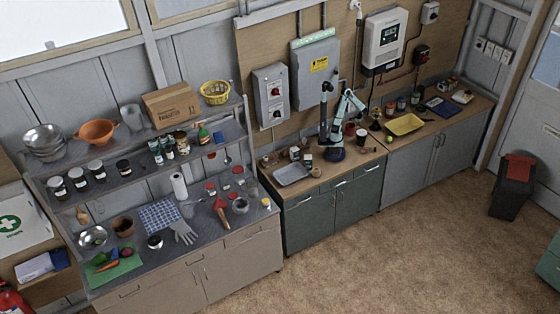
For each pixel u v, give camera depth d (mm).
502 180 4005
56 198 2897
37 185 2975
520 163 4097
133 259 3121
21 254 3223
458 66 4411
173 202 3489
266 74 3172
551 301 3698
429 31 3889
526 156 4285
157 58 2837
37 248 3257
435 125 3962
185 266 3248
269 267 3813
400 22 3476
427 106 4135
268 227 3459
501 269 3919
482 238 4151
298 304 3789
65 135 2816
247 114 3105
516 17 3711
